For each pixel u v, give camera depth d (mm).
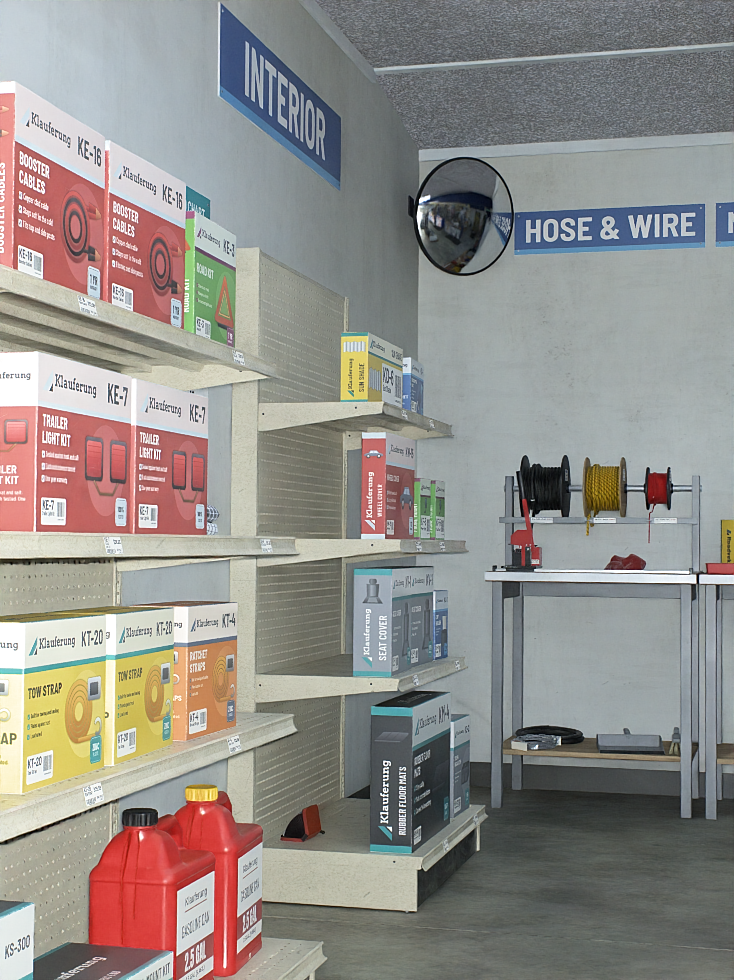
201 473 3064
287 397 4782
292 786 4829
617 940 4070
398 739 4406
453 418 6719
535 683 6591
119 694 2654
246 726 3212
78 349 3193
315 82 5315
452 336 6733
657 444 6498
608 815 5947
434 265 6458
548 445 6612
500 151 6690
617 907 4440
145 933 2853
